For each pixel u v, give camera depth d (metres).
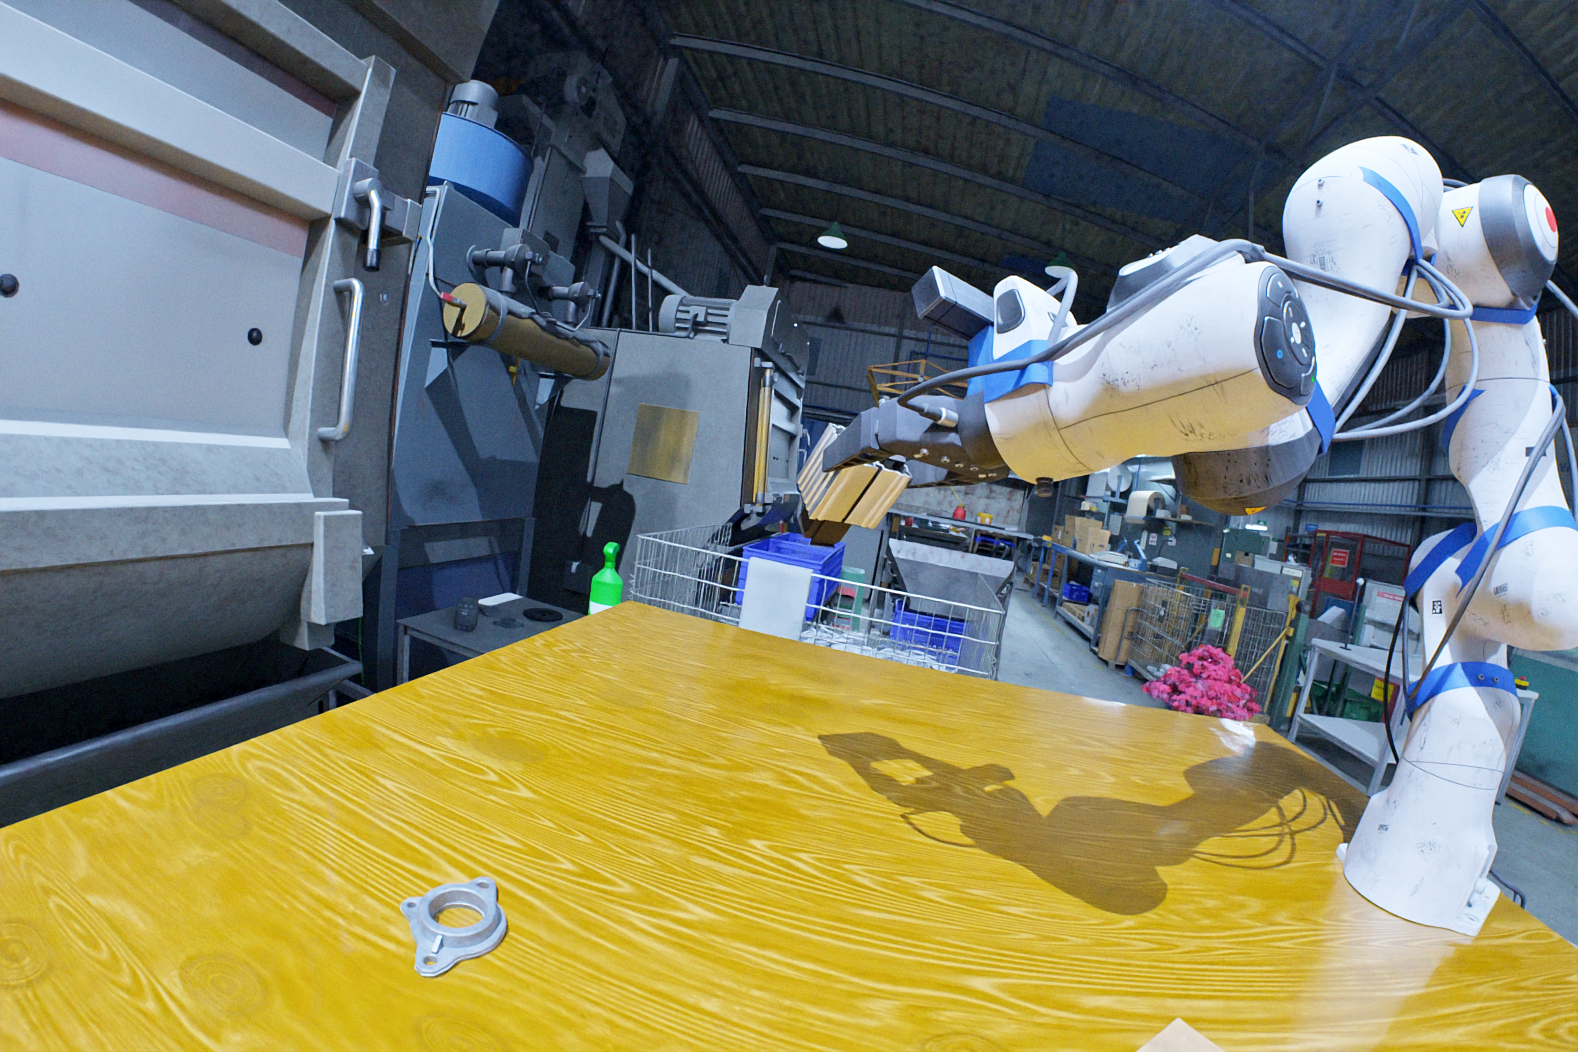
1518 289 0.322
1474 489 0.398
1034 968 0.358
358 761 0.443
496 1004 0.260
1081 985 0.340
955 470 0.452
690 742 0.649
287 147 0.563
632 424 3.264
